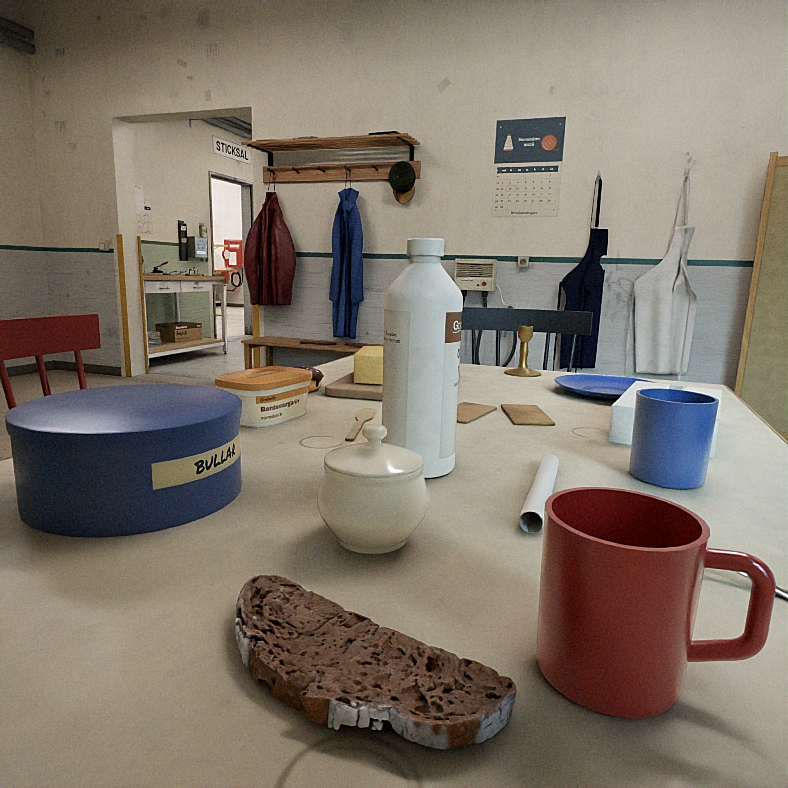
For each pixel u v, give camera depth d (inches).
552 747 10.42
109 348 197.68
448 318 22.63
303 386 32.86
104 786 9.38
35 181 193.98
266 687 11.70
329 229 162.43
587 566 10.74
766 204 117.80
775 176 116.43
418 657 11.94
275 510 20.27
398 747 10.32
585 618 10.94
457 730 10.01
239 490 21.75
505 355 152.08
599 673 10.98
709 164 128.85
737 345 133.45
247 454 26.26
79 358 45.31
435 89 145.82
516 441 29.59
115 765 9.78
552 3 133.52
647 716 11.04
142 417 19.02
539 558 17.39
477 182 146.49
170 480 18.41
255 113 163.62
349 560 16.93
